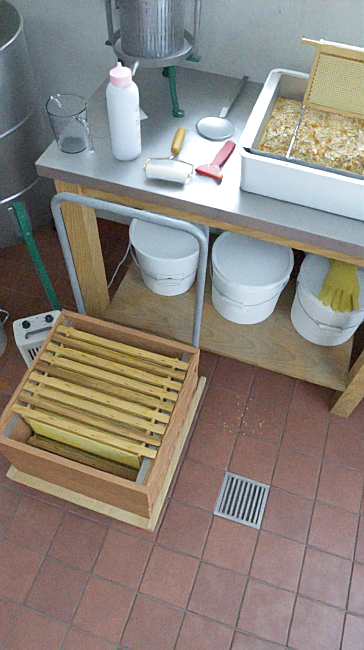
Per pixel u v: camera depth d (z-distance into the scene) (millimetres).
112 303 1797
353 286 1524
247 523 1559
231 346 1707
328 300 1494
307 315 1611
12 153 1380
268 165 1066
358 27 1238
